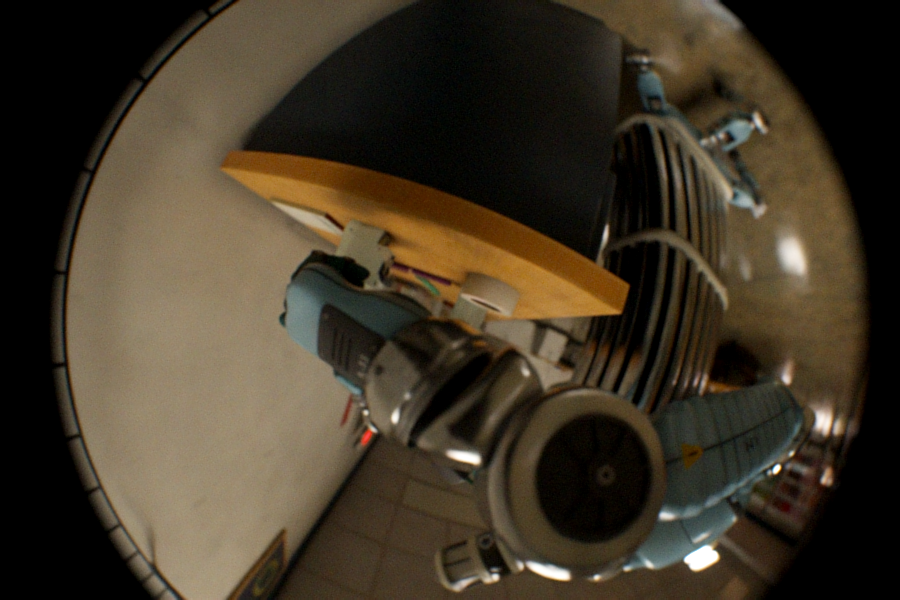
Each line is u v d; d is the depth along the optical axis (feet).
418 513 6.884
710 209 1.017
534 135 0.620
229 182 0.668
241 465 1.333
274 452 1.910
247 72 0.345
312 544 3.731
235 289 1.015
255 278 1.158
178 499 0.523
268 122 0.589
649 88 0.805
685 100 0.941
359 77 0.600
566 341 21.234
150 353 0.472
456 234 0.570
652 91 0.813
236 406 1.241
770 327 2.499
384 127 0.606
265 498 1.763
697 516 0.374
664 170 1.012
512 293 0.860
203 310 0.806
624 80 1.204
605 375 1.235
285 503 2.313
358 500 6.274
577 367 1.583
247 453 1.423
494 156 0.616
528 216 0.620
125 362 0.308
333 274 0.360
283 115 0.591
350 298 0.341
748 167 0.941
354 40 0.593
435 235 0.641
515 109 0.618
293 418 2.221
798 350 1.852
